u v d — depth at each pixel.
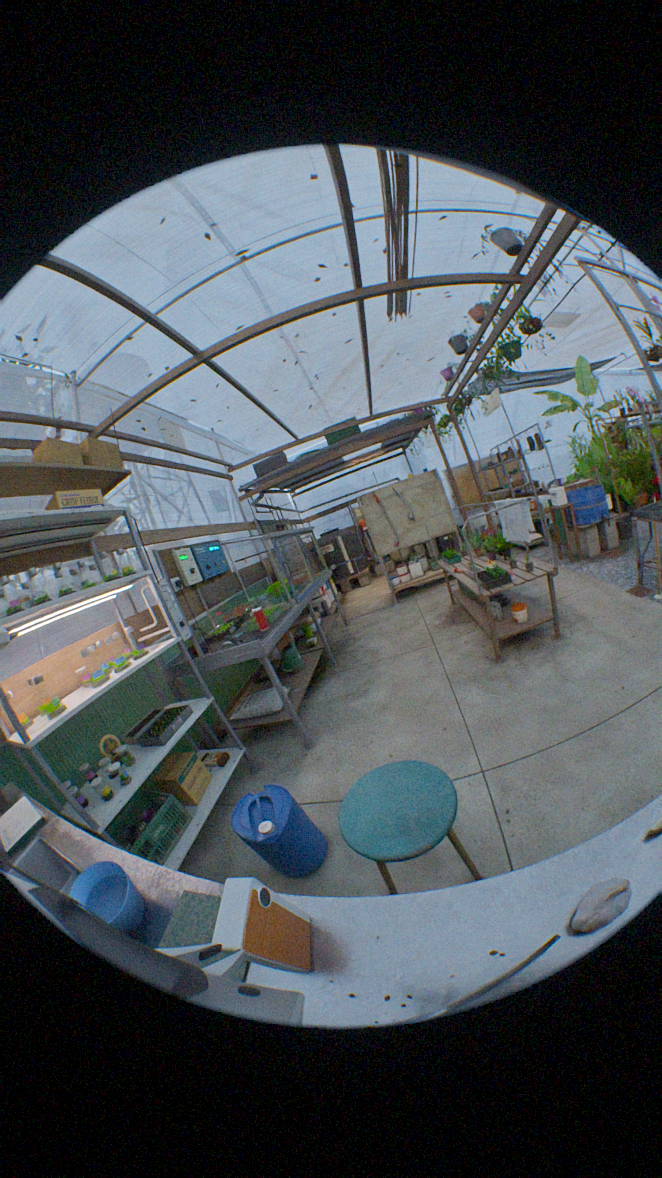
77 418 1.454
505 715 1.373
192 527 2.643
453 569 2.580
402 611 3.662
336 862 0.899
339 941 0.154
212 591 2.671
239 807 0.954
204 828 1.226
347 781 1.369
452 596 3.186
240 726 1.888
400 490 3.745
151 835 0.843
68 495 1.052
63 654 1.105
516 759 1.074
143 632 1.726
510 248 0.710
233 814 0.917
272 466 4.177
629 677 1.084
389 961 0.118
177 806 1.058
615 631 1.470
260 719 1.904
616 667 1.207
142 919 0.163
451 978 0.078
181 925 0.167
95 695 0.885
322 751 1.682
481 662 1.950
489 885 0.171
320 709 2.179
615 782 0.668
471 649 2.173
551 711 1.225
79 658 1.197
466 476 6.223
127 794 0.813
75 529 1.166
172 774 1.201
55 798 0.691
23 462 0.760
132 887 0.195
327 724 1.954
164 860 0.815
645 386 4.415
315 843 0.919
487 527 6.431
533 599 2.484
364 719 1.865
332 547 5.787
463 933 0.128
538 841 0.654
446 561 2.898
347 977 0.105
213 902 0.213
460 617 2.816
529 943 0.083
